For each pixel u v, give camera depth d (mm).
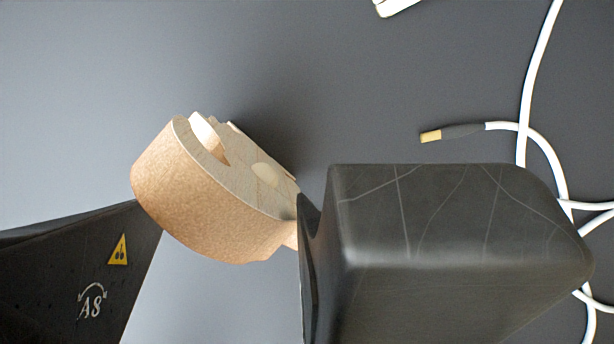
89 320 97
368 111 240
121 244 112
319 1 219
